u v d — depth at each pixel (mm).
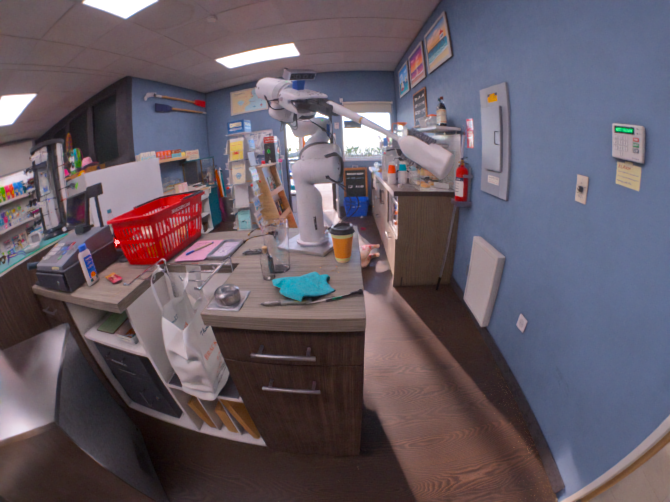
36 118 1730
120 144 2623
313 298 681
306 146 986
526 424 918
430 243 2304
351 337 634
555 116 766
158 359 826
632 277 440
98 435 492
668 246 275
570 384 690
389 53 3220
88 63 1409
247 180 2545
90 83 1875
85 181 1260
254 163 2397
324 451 907
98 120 2505
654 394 230
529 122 983
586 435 477
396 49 3024
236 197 2395
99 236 896
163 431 1024
